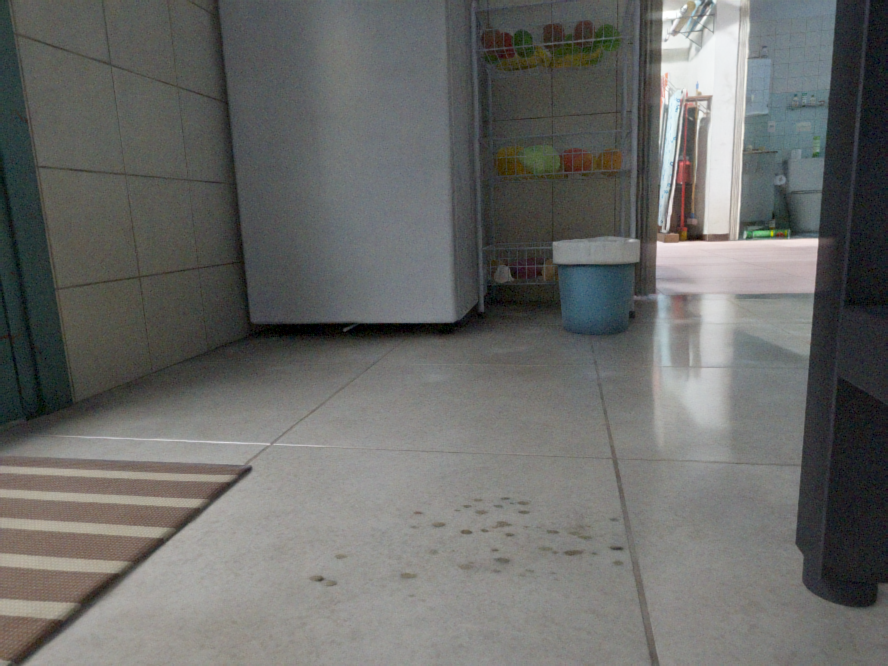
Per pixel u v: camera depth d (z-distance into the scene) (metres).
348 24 1.364
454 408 0.930
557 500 0.618
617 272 1.402
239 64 1.430
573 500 0.617
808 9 6.339
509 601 0.459
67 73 1.022
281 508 0.625
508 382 1.063
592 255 1.381
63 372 1.006
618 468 0.692
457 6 1.478
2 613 0.461
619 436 0.788
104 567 0.519
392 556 0.527
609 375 1.082
